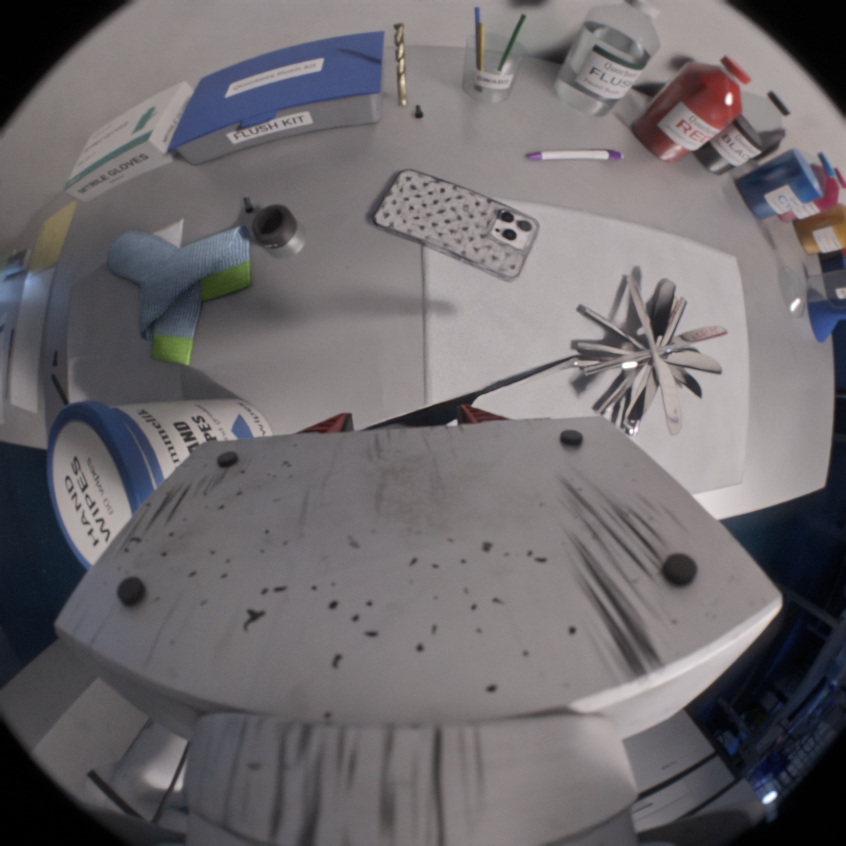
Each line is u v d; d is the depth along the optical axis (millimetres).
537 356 311
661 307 280
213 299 297
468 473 73
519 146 285
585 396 315
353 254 297
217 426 222
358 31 228
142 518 57
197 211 284
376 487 69
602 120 278
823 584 1394
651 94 270
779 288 304
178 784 134
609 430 87
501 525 57
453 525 58
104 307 290
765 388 320
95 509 120
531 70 267
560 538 52
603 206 294
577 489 64
